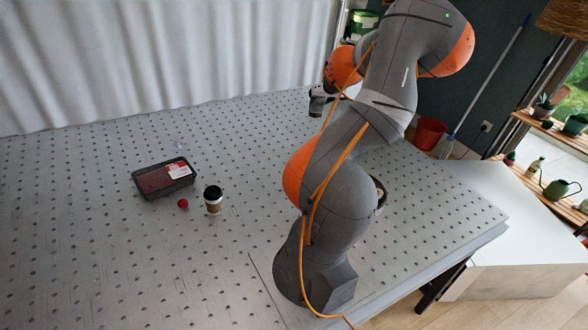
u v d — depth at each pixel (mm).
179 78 1568
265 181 1279
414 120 3456
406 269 1023
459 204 1285
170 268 943
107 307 839
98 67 1351
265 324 844
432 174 1422
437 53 658
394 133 670
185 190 1197
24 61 1212
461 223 1204
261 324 843
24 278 877
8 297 841
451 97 3020
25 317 800
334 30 1844
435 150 3035
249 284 928
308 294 872
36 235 985
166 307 853
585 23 1812
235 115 1653
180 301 870
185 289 897
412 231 1149
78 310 826
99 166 1252
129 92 1490
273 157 1405
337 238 697
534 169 2415
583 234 2447
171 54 1478
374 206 677
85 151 1313
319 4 1711
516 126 2519
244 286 922
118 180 1203
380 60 661
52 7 1165
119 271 920
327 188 652
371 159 1465
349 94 2609
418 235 1137
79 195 1127
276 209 1167
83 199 1115
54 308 824
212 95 1731
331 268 810
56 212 1060
